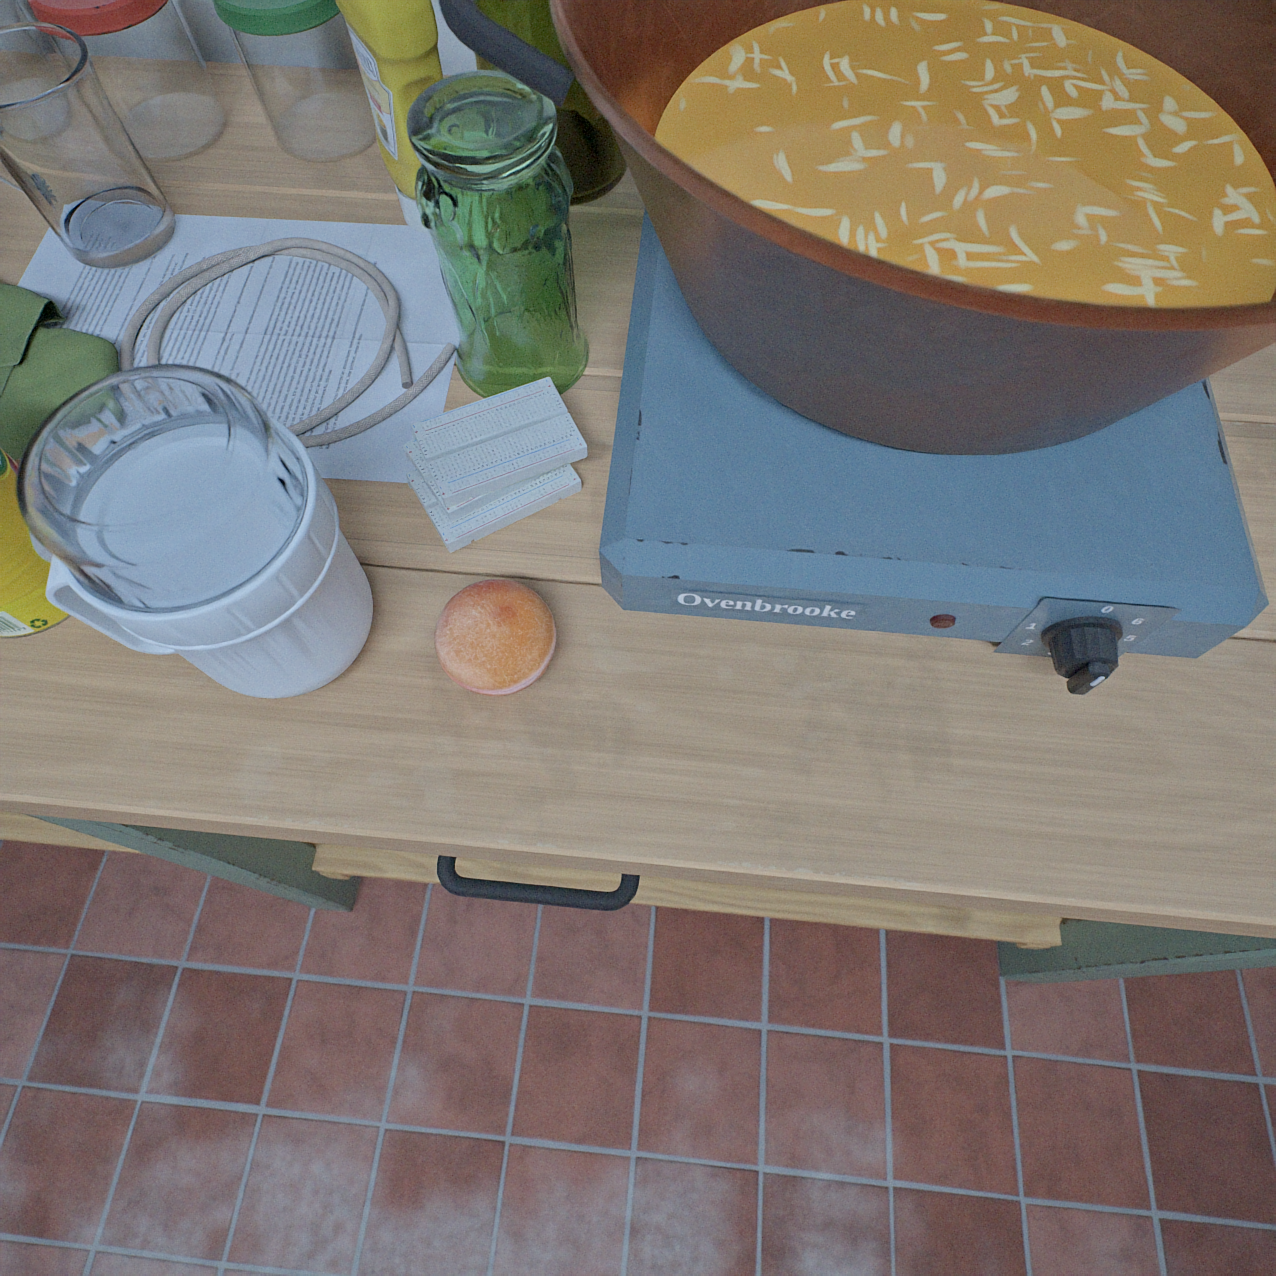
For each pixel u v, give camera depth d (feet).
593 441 1.557
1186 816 1.246
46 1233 3.351
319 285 1.734
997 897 1.204
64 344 1.583
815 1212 3.366
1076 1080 3.564
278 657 1.154
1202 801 1.256
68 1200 3.399
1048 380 0.891
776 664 1.357
